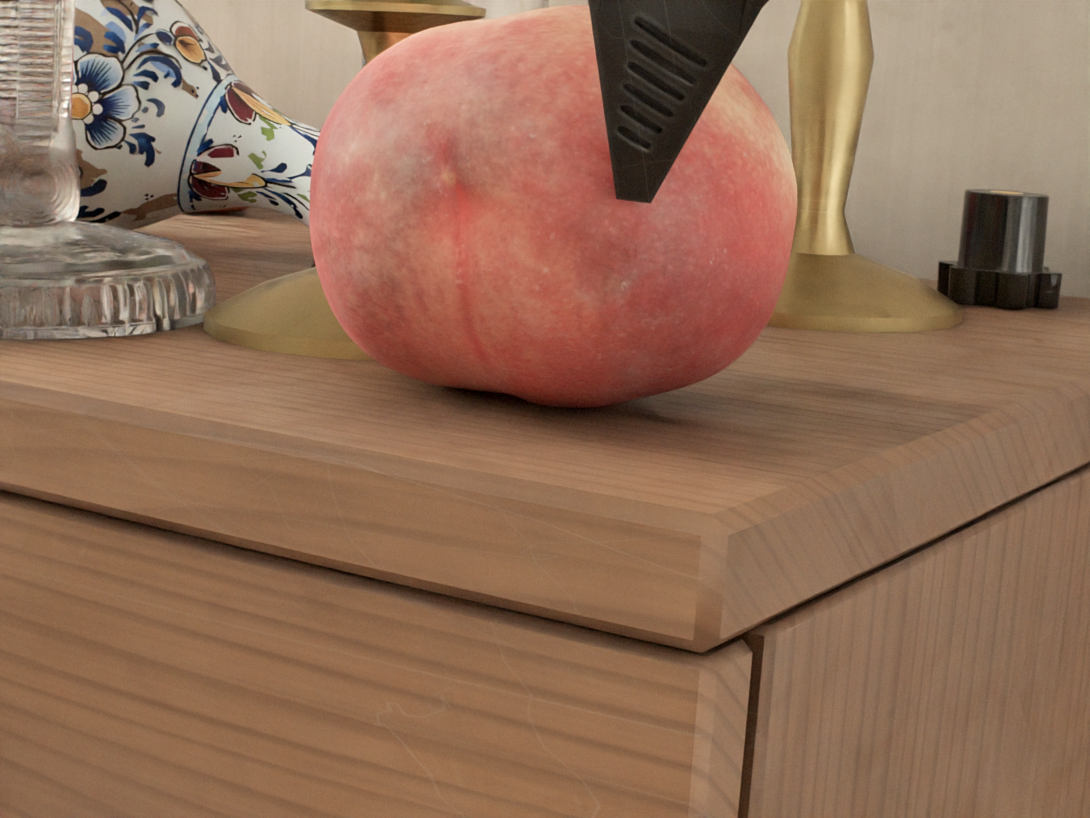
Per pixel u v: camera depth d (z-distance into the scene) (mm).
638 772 314
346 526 333
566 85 341
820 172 531
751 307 360
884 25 639
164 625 367
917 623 373
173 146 576
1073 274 618
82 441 366
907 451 359
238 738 361
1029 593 431
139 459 358
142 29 570
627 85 321
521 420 365
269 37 780
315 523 337
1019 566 422
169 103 572
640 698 311
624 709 313
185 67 577
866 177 651
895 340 495
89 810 387
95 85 559
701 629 299
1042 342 506
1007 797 445
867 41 524
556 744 322
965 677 403
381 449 333
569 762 321
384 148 350
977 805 426
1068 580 456
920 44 634
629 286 343
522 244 341
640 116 325
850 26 521
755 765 323
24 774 396
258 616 353
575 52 346
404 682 337
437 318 355
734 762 316
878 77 643
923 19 632
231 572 355
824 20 520
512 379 360
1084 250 615
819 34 521
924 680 382
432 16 433
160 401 366
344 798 349
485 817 332
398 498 326
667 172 331
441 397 384
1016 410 408
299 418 356
